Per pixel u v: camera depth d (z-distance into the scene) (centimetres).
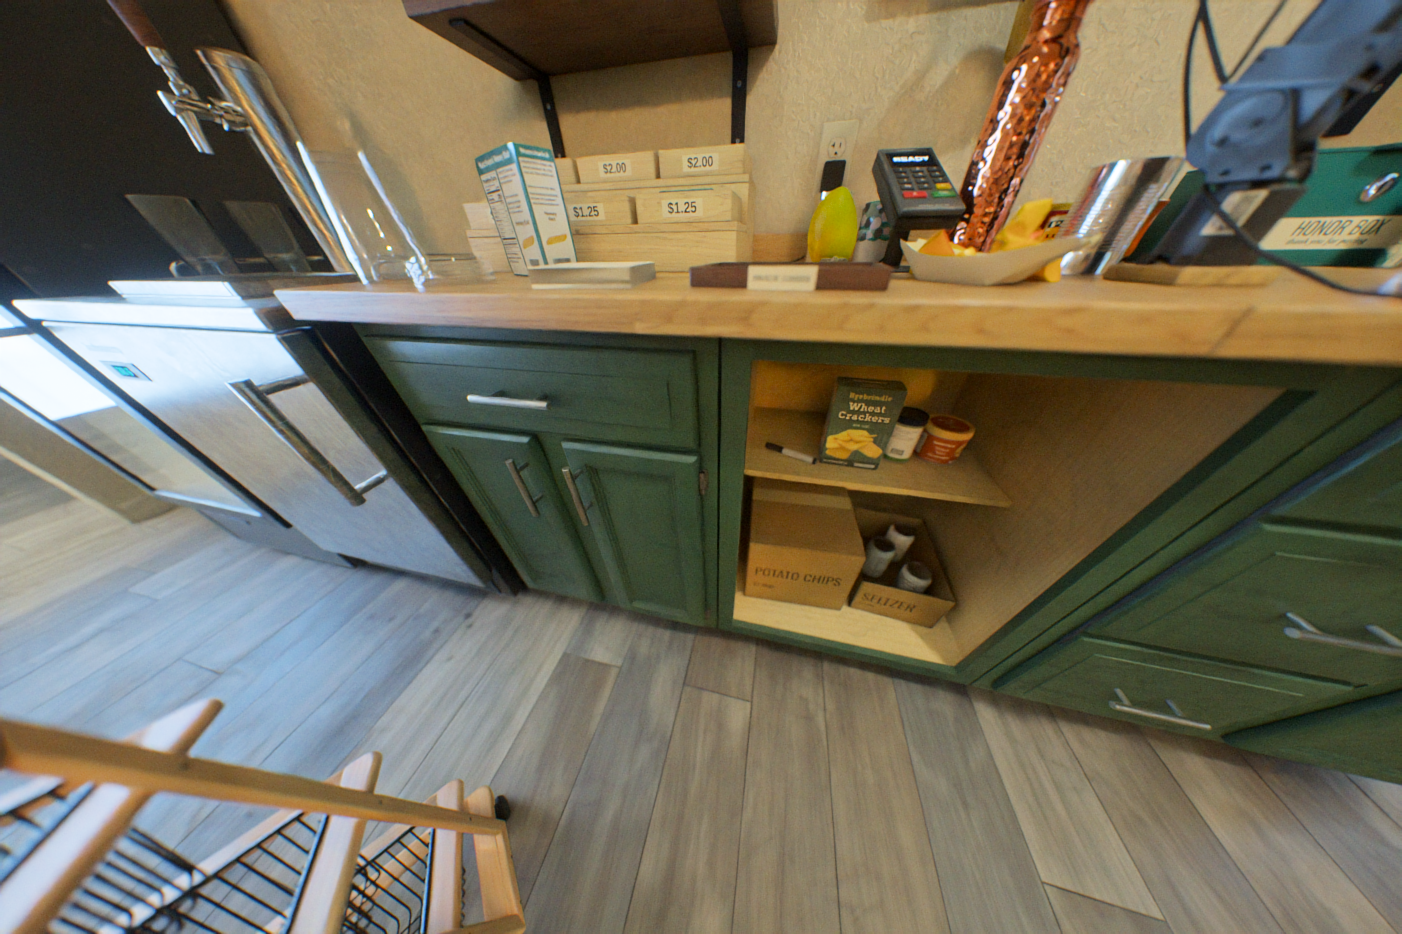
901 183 42.5
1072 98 52.9
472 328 42.9
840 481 68.0
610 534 62.6
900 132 59.4
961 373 80.9
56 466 113.8
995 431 68.8
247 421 57.3
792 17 54.3
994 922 50.8
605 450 48.6
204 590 103.1
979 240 43.5
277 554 114.9
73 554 116.4
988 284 31.7
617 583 73.8
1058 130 55.2
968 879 54.3
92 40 56.7
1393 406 26.7
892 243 48.1
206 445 67.3
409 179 83.6
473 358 43.7
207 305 42.9
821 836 58.4
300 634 90.8
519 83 67.3
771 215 71.0
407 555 79.3
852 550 67.1
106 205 59.5
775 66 58.0
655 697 76.8
